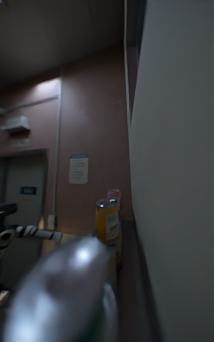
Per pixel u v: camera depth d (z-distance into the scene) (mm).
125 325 163
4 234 427
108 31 742
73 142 798
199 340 59
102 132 737
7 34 747
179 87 67
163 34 88
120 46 798
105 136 726
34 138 927
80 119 810
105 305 71
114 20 690
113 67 789
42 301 63
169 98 82
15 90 1114
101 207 247
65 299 64
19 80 1106
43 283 74
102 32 747
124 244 352
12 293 903
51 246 727
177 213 77
